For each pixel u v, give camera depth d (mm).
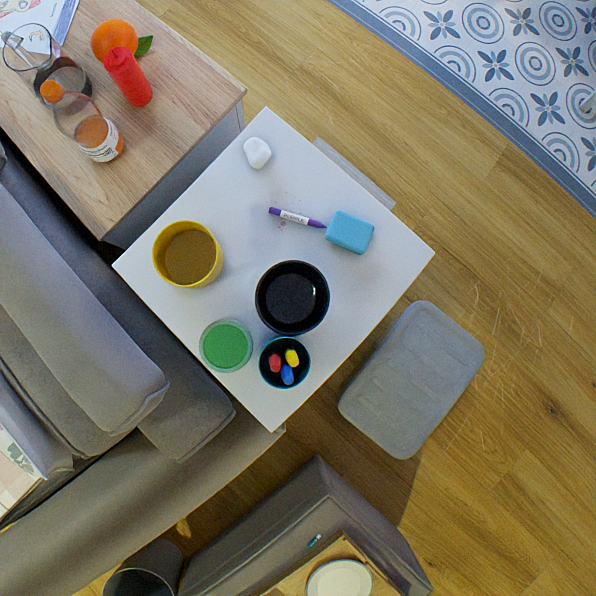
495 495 1043
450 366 1083
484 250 1360
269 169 814
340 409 1131
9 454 801
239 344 667
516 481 1036
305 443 1314
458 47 1626
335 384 1361
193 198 833
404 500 1142
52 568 855
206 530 1280
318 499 935
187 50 1030
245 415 897
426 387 1082
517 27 1574
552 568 835
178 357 847
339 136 1653
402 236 709
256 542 959
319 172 787
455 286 1353
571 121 1388
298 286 719
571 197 1306
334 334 687
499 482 1057
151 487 885
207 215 815
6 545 978
